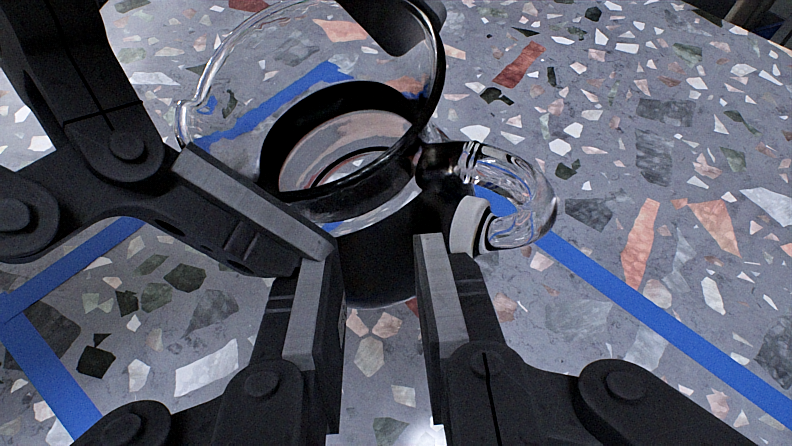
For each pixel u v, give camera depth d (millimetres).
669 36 512
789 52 503
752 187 410
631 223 388
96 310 340
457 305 84
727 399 319
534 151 425
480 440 60
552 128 440
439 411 86
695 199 402
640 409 62
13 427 300
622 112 452
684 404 62
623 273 365
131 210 86
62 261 359
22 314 337
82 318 337
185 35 494
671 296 356
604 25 519
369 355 328
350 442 299
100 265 358
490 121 443
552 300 352
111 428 63
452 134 433
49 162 75
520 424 61
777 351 336
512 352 72
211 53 481
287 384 70
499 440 59
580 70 481
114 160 76
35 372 317
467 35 505
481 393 66
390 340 334
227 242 91
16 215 67
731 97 466
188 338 331
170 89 454
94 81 76
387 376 321
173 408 307
